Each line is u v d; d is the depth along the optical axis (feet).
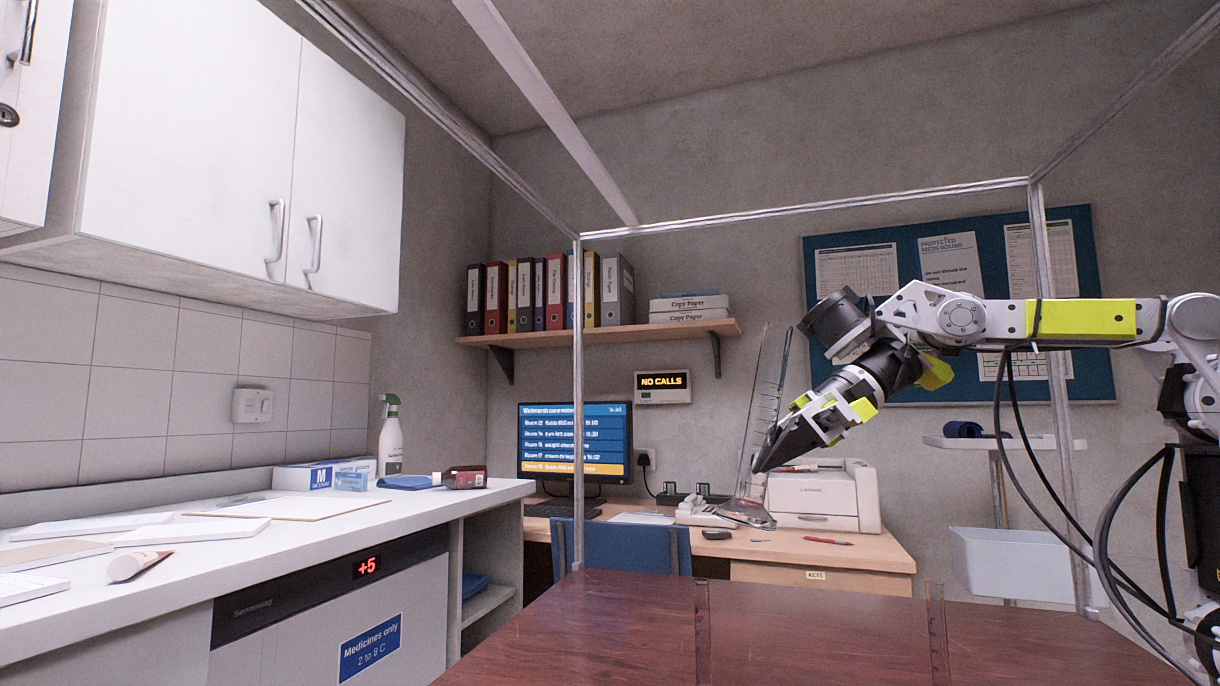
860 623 3.048
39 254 2.938
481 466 4.351
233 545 2.514
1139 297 5.414
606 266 6.555
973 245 5.953
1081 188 5.695
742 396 6.689
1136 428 5.301
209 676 2.273
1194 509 1.616
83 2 2.842
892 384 1.862
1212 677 1.564
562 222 4.127
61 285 3.300
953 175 6.143
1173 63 2.283
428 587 3.663
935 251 6.080
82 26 2.816
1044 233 3.411
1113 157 5.628
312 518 3.084
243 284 3.649
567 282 6.732
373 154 4.546
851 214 6.486
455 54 6.560
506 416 7.854
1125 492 1.684
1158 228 5.426
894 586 3.958
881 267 6.261
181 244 3.040
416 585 3.547
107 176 2.718
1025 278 5.743
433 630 3.690
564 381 7.587
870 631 2.936
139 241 2.840
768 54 6.614
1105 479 5.340
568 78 7.051
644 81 7.130
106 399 3.489
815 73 6.842
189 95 3.124
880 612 3.211
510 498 4.434
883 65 6.559
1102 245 5.573
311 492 4.225
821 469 5.733
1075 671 2.468
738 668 2.528
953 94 6.243
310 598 2.773
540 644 2.811
